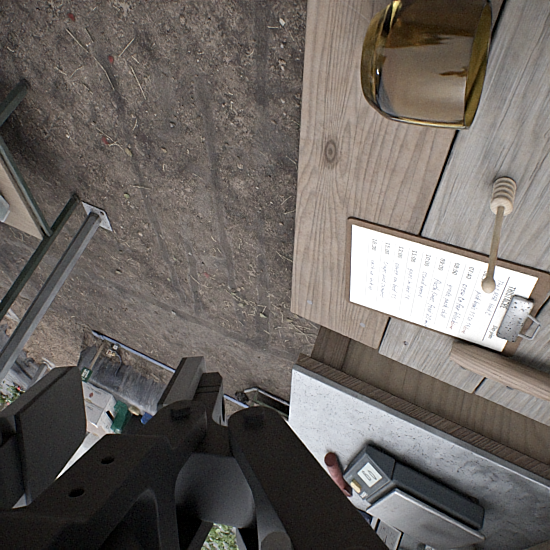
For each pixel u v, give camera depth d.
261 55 1.525
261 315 2.744
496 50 0.396
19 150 2.583
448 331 0.683
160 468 0.093
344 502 0.079
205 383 0.146
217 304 2.894
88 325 4.241
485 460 0.810
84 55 1.860
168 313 3.302
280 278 2.399
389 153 0.514
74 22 1.758
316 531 0.073
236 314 2.884
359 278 0.683
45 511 0.074
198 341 3.436
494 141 0.454
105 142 2.197
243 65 1.581
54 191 2.744
